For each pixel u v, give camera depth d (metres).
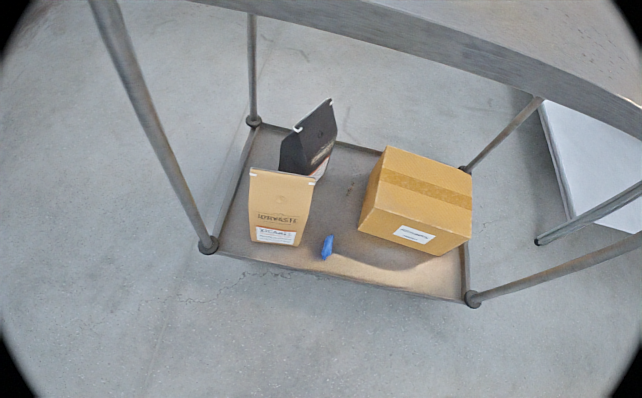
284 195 0.659
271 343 0.881
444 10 0.268
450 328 0.991
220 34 1.471
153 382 0.775
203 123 1.202
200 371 0.812
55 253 0.875
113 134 1.108
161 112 1.193
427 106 1.479
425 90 1.535
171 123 1.176
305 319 0.930
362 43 1.628
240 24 1.533
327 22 0.222
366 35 0.226
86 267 0.877
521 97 1.679
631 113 0.230
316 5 0.211
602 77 0.279
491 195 1.290
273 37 1.524
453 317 1.011
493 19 0.281
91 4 0.226
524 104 1.652
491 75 0.235
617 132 1.351
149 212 0.997
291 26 1.594
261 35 1.517
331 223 0.939
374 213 0.826
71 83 1.185
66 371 0.735
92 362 0.763
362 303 0.982
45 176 0.981
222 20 1.527
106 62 1.270
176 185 0.501
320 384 0.851
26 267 0.834
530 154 1.463
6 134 1.021
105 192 0.999
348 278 0.843
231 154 1.158
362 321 0.956
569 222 1.055
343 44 1.594
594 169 1.170
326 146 0.811
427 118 1.439
